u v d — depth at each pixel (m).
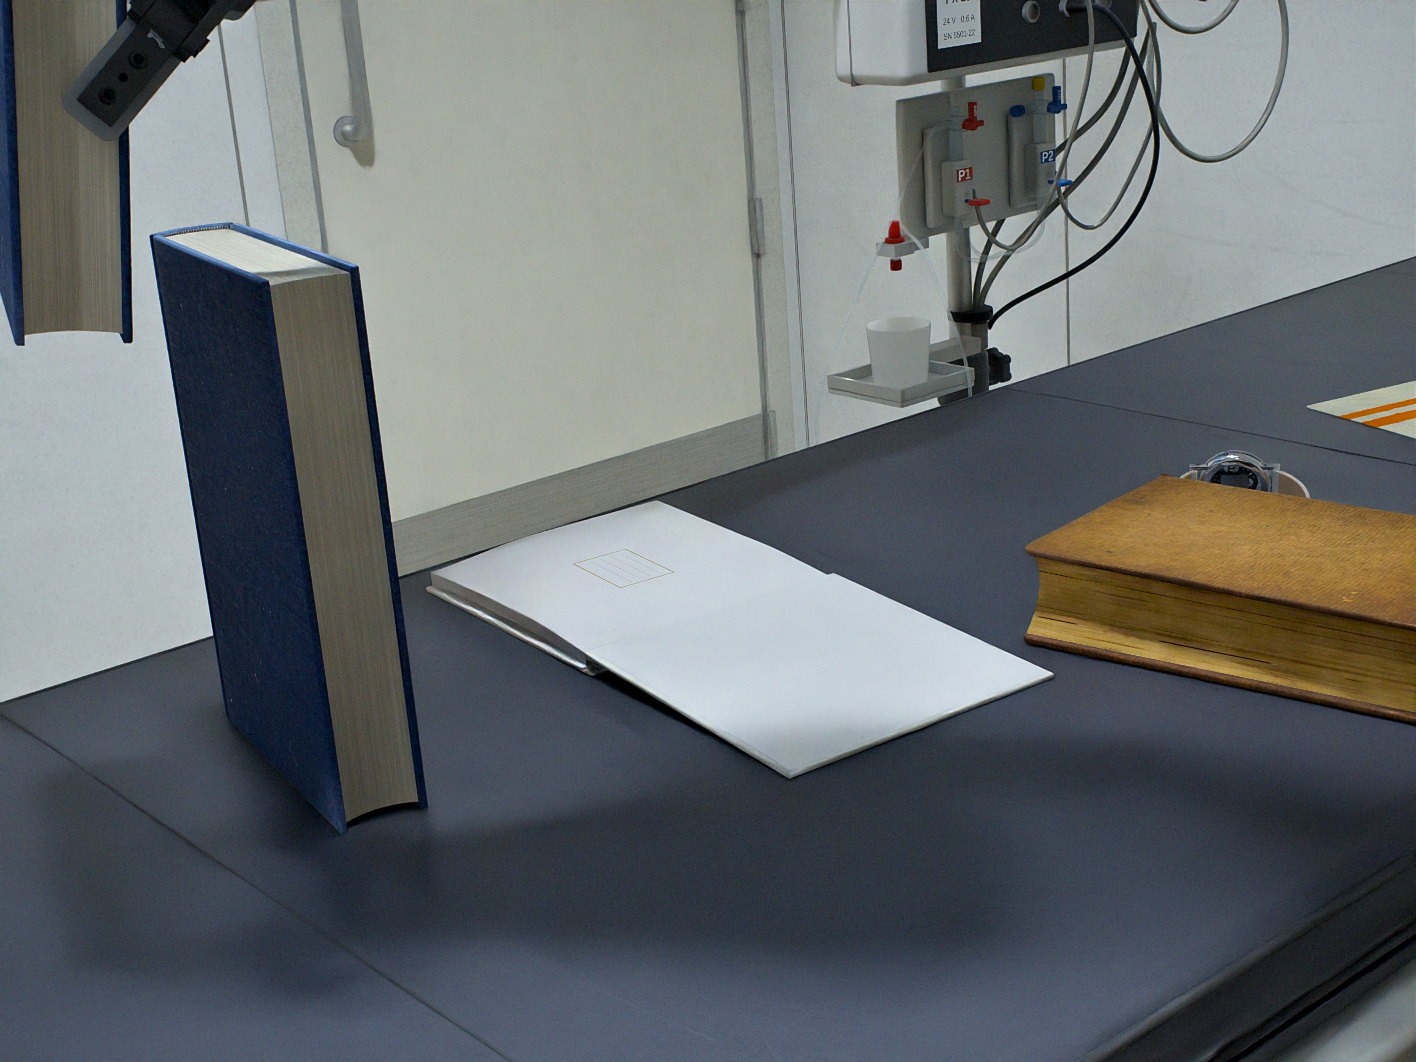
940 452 1.310
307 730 0.853
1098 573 0.965
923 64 1.800
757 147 3.635
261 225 3.040
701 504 1.243
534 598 1.059
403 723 0.851
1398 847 0.780
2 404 2.837
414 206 3.208
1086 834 0.797
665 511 1.180
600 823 0.837
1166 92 3.029
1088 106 3.148
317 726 0.838
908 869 0.780
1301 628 0.904
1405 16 2.703
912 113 1.905
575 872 0.798
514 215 3.335
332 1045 0.691
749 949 0.731
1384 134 2.771
